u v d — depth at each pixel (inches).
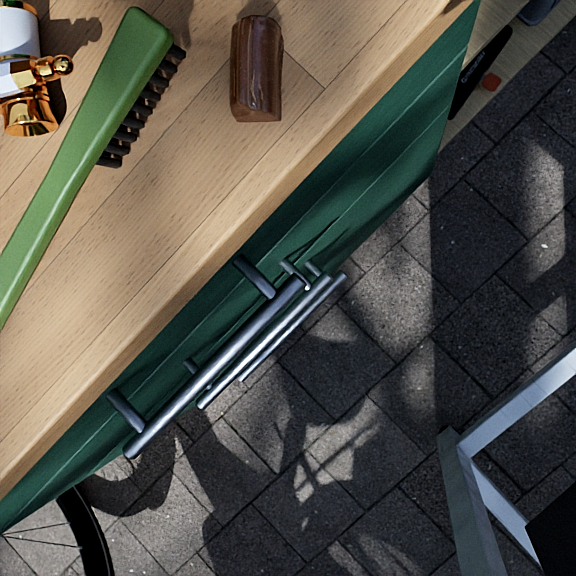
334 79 9.71
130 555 47.59
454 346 41.51
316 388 43.73
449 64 15.77
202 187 10.27
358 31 9.59
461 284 41.21
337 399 43.44
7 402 11.29
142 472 47.01
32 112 10.03
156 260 10.52
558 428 40.30
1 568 50.21
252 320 14.22
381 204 29.00
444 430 40.89
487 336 41.01
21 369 11.20
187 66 10.23
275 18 9.87
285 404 44.28
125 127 10.39
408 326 42.10
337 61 9.68
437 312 41.63
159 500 46.83
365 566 43.56
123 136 9.99
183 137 10.30
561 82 39.26
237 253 14.00
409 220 41.76
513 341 40.67
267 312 14.11
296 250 20.25
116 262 10.68
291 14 9.81
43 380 11.11
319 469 43.97
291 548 44.70
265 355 25.00
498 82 35.00
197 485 46.08
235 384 45.05
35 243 10.12
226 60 10.08
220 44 10.09
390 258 42.15
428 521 42.45
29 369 11.16
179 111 10.30
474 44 22.91
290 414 44.24
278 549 44.92
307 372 43.82
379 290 42.42
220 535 45.87
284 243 17.56
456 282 41.28
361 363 42.95
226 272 14.69
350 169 16.50
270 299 14.14
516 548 41.23
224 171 10.18
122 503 47.53
